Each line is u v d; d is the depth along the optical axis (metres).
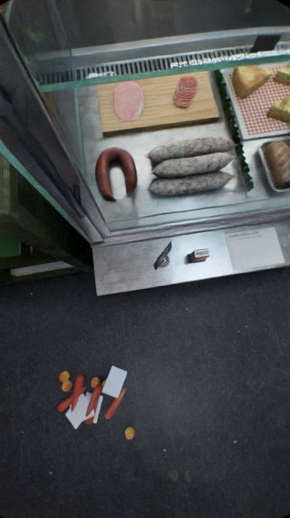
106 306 1.175
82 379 1.068
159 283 0.567
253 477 1.006
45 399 1.082
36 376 1.104
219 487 0.999
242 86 0.617
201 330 1.145
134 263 0.579
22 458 1.030
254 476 1.007
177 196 0.592
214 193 0.593
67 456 1.030
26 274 1.003
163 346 1.130
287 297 1.177
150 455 1.028
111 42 1.573
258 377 1.094
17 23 0.531
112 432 1.049
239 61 0.224
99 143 0.630
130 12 1.637
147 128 0.629
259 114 0.634
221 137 0.530
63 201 0.333
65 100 1.467
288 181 0.566
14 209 0.335
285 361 1.109
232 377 1.095
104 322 1.158
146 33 1.589
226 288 1.190
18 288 1.200
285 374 1.096
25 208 0.462
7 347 1.135
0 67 0.148
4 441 1.045
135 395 1.082
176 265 0.577
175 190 0.556
